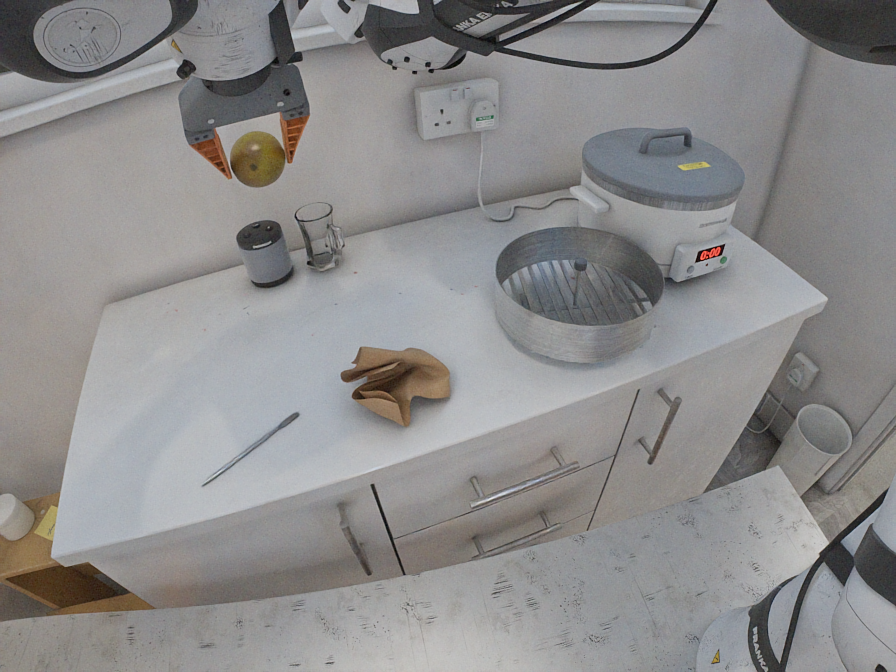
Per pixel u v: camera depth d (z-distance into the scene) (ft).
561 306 2.314
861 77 2.994
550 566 1.789
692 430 2.857
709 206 2.175
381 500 2.067
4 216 2.151
